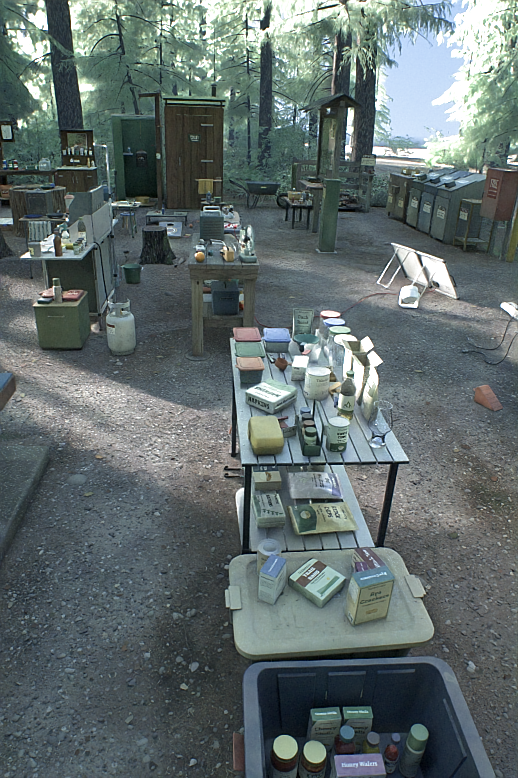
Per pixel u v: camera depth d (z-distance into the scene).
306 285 6.672
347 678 1.606
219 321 4.446
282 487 2.455
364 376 2.197
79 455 3.133
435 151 34.602
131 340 4.445
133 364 4.324
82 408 3.641
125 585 2.260
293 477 2.471
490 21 27.356
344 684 1.615
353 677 1.606
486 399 3.840
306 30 13.550
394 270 7.586
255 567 1.941
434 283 6.565
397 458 1.903
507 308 4.954
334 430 1.882
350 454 1.917
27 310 5.436
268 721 1.661
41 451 2.987
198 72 30.597
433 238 9.992
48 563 2.354
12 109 15.446
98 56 14.303
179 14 20.430
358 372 2.245
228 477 2.982
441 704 1.538
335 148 8.162
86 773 1.578
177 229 9.246
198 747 1.665
